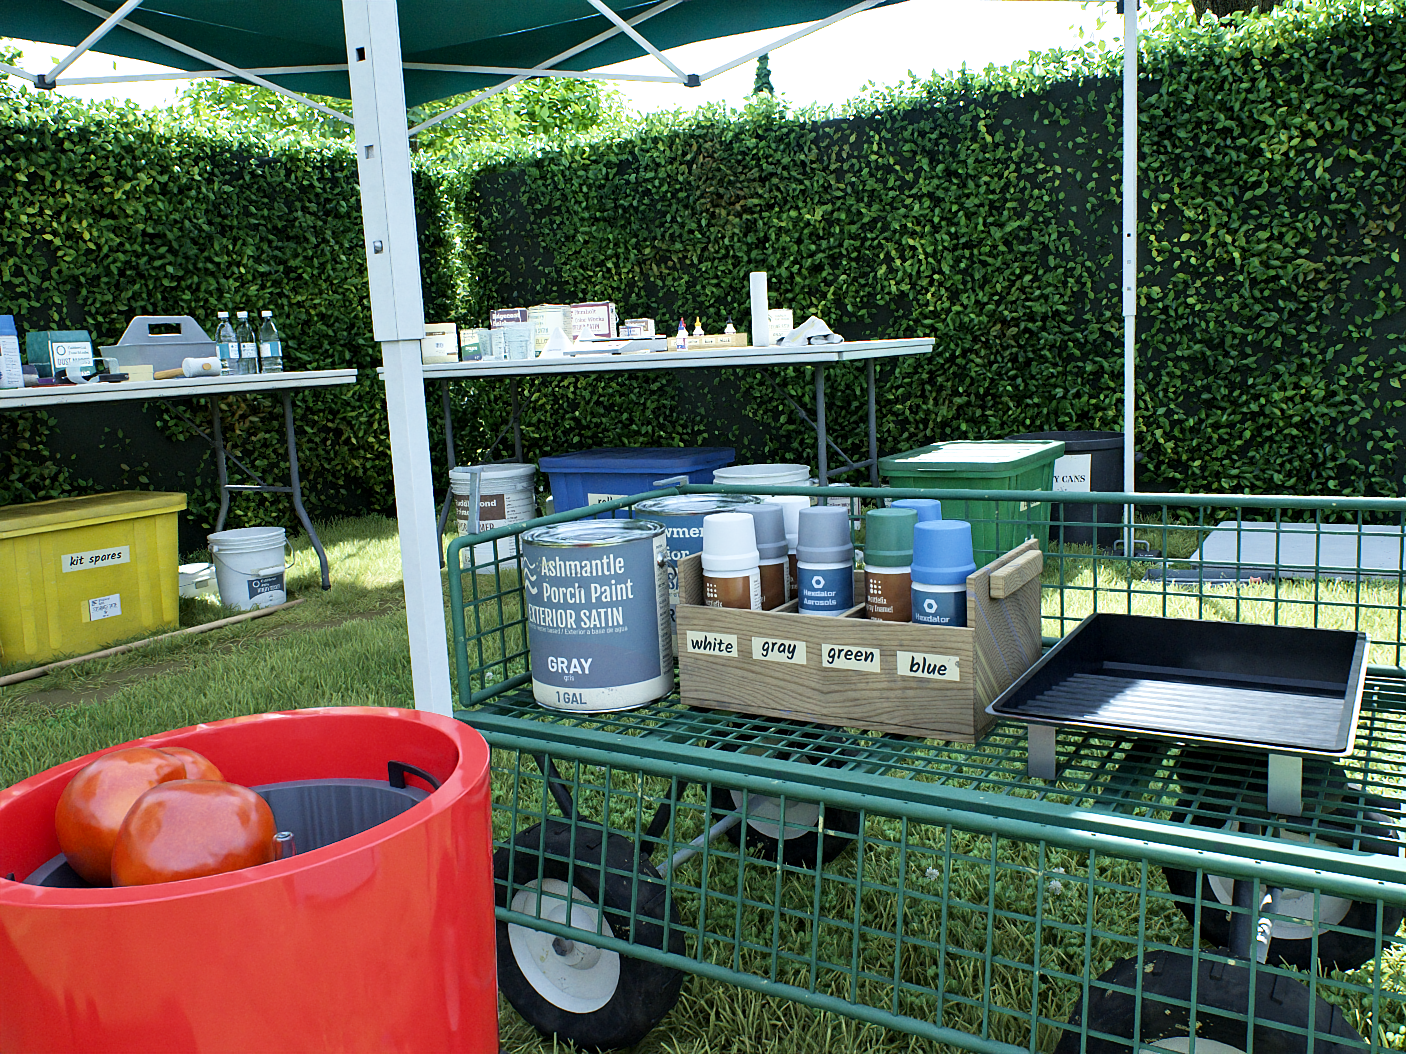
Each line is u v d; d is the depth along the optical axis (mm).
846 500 4421
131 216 4399
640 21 4338
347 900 559
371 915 569
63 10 3850
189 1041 537
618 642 1292
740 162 4963
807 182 4769
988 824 977
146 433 4481
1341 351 3913
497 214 5685
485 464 4455
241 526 4858
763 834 1696
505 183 5633
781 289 4903
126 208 4295
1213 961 931
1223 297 4067
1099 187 4230
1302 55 3839
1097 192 4236
